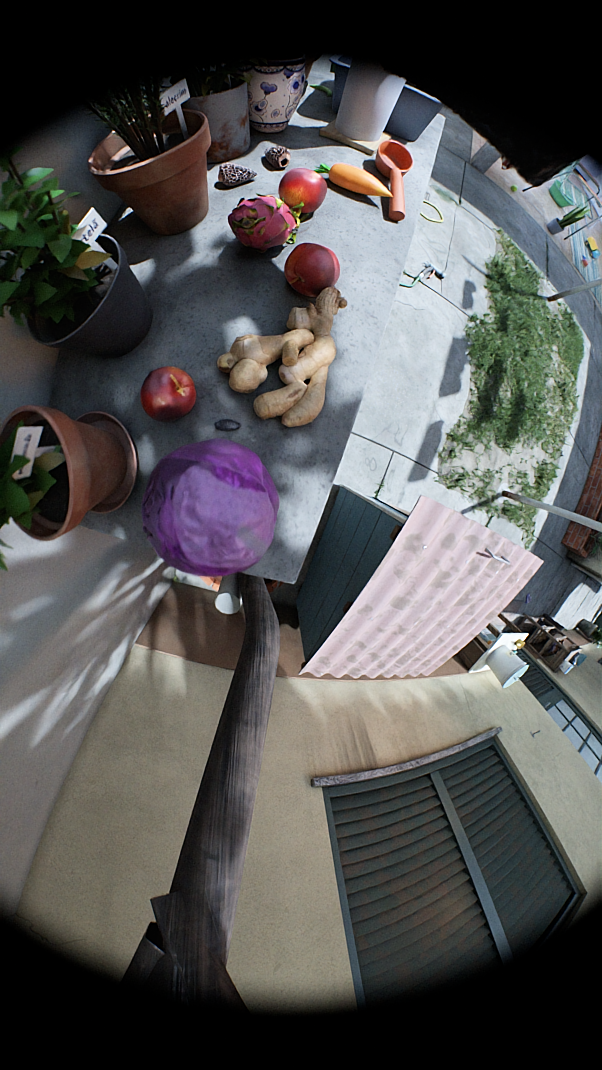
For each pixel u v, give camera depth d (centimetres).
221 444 19.5
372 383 97.4
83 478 17.1
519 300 65.7
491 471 117.4
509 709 90.0
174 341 22.2
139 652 80.1
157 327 20.9
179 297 19.5
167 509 16.8
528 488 125.6
